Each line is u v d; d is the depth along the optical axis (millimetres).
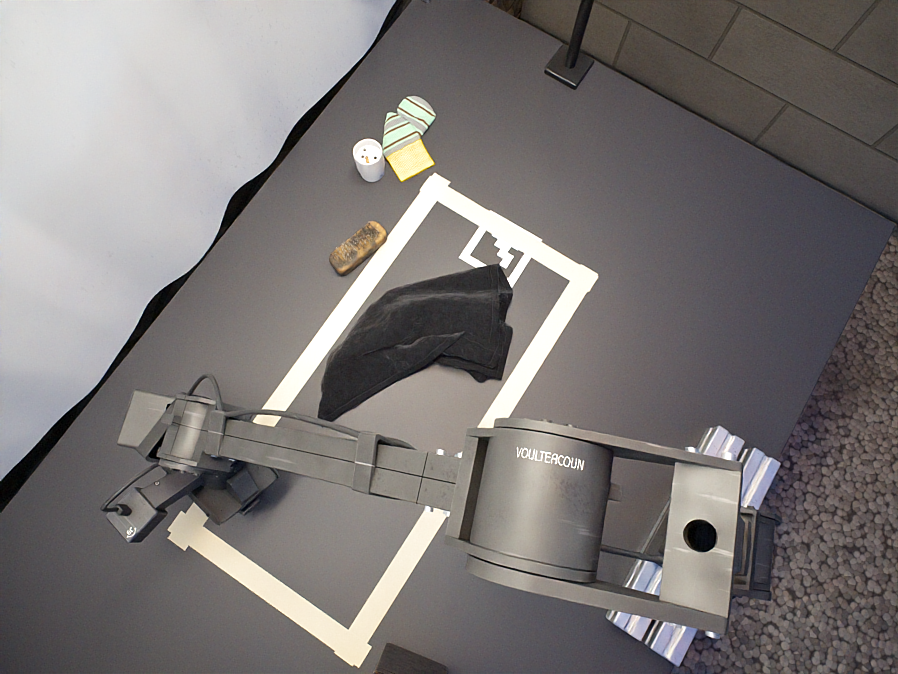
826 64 1498
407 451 386
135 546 798
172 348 864
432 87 973
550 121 960
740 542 354
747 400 854
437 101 967
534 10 1893
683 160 946
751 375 863
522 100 969
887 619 1530
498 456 320
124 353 1076
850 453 1631
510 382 857
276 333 871
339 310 880
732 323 882
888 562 1563
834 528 1583
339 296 886
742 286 896
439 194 927
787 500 1599
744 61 1623
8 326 659
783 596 1541
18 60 506
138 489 641
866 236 917
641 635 741
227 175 883
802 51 1505
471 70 982
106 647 768
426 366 862
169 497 646
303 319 877
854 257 909
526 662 769
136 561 794
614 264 902
